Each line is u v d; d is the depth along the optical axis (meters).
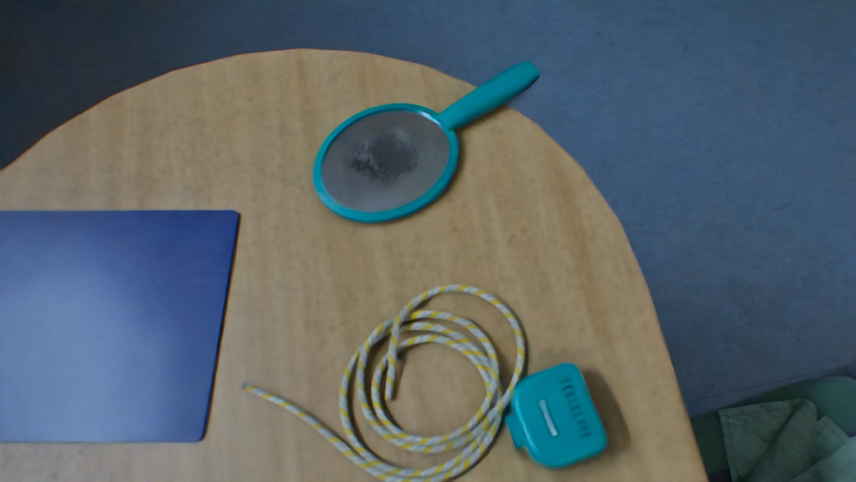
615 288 0.538
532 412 0.473
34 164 0.581
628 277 0.542
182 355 0.514
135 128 0.595
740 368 1.295
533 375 0.484
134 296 0.532
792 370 1.293
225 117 0.599
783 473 0.716
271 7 1.626
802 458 0.730
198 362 0.512
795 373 1.291
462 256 0.548
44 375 0.508
